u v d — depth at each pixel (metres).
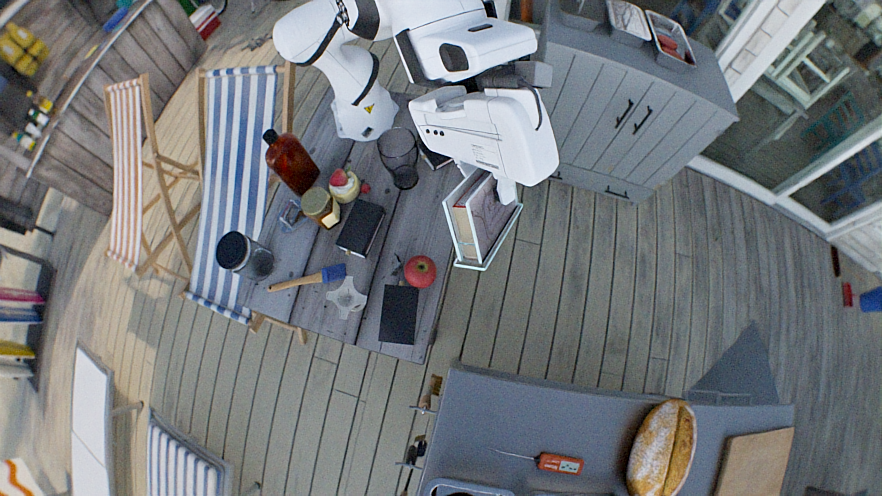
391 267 0.688
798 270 1.519
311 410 1.358
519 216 1.640
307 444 1.306
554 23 0.877
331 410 1.361
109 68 1.234
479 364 1.426
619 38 0.838
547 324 1.476
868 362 1.192
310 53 0.483
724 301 1.480
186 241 1.620
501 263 1.565
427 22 0.204
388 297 0.629
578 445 0.545
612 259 1.566
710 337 1.423
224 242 0.568
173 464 0.913
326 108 0.825
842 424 1.074
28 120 1.039
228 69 0.873
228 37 2.261
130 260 1.077
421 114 0.343
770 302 1.464
